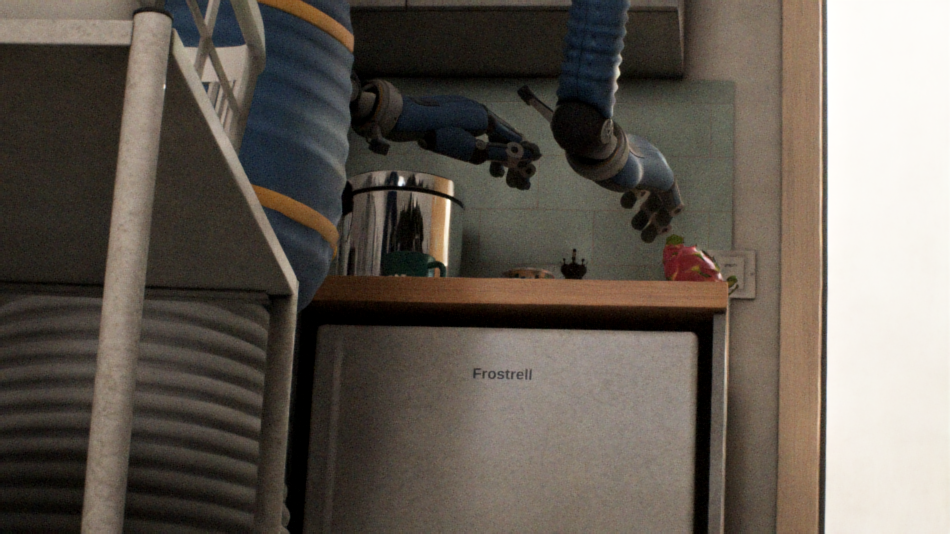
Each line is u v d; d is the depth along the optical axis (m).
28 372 2.188
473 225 3.620
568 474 2.869
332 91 2.337
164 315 2.210
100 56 1.311
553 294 2.916
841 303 5.277
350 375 2.945
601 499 2.853
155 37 1.286
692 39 3.675
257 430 2.246
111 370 1.227
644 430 2.873
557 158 3.636
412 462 2.900
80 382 2.168
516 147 3.097
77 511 2.107
